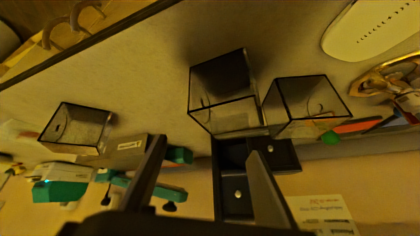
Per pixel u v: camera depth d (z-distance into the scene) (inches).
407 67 8.11
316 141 19.89
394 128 15.46
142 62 7.26
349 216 16.72
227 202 12.84
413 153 17.35
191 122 13.47
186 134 16.11
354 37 6.14
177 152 19.42
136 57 6.98
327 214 17.45
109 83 8.52
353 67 7.98
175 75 8.11
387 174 17.28
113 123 13.16
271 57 7.22
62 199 24.46
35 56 14.93
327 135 11.52
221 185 13.61
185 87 9.05
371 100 11.04
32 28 38.43
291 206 19.01
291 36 6.27
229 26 5.82
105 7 14.16
